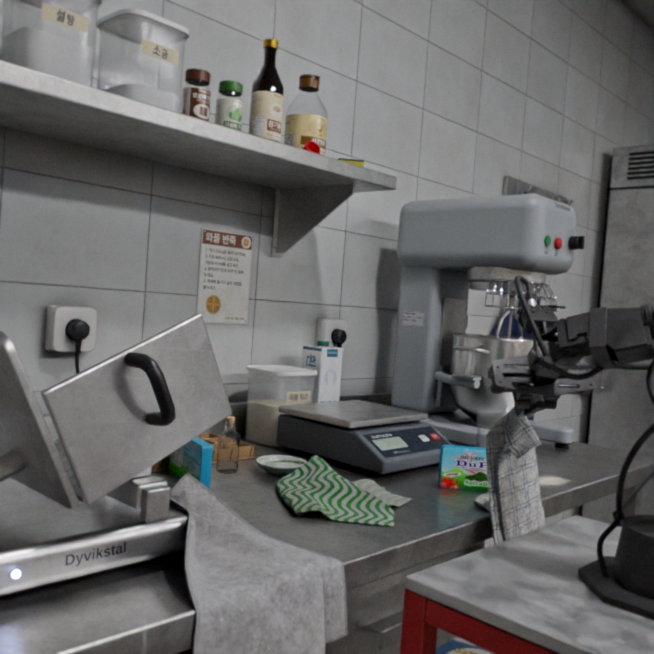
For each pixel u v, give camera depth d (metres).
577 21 2.780
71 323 1.312
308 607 0.822
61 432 0.685
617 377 2.966
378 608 0.966
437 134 2.168
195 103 1.324
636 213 2.929
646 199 2.903
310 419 1.486
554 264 1.695
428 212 1.816
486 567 0.937
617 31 3.056
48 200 1.309
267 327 1.725
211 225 1.581
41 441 0.687
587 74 2.879
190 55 1.507
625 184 2.967
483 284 1.732
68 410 0.688
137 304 1.461
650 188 2.895
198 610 0.724
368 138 1.940
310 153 1.398
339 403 1.615
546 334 0.988
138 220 1.448
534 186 2.599
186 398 0.788
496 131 2.411
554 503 1.313
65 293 1.347
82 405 0.698
